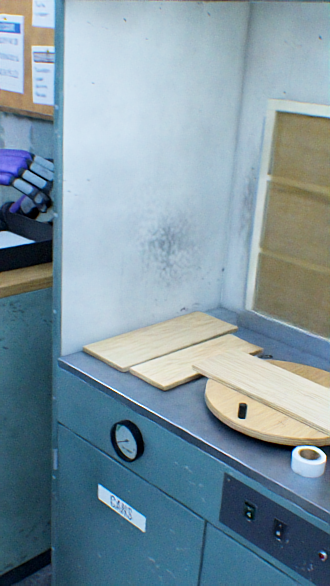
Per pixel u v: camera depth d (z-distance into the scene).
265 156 1.491
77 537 1.493
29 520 1.868
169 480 1.224
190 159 1.502
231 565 1.155
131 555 1.360
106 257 1.410
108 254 1.412
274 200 1.498
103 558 1.436
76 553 1.511
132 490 1.311
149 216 1.464
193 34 1.397
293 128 1.425
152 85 1.359
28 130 2.496
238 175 1.615
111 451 1.333
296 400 1.208
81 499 1.448
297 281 1.501
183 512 1.216
